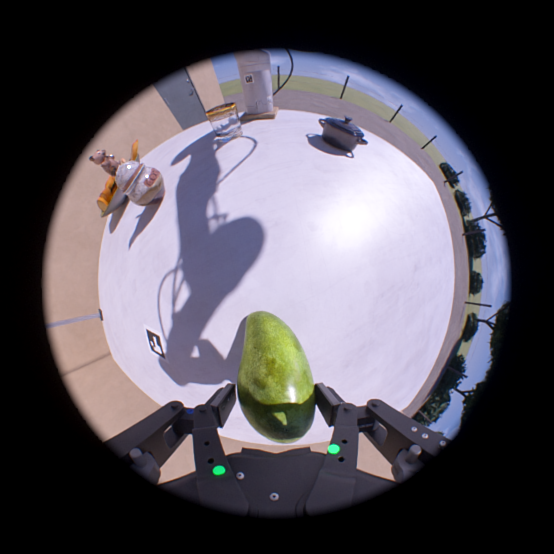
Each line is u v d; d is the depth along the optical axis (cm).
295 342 9.8
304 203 14.9
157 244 15.6
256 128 14.0
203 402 16.8
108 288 16.8
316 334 15.5
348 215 14.8
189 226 15.3
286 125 13.8
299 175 14.6
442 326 14.7
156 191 11.8
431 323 14.9
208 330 15.9
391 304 15.1
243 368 8.2
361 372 15.7
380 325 15.3
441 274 14.2
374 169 13.9
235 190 15.0
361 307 15.3
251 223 15.1
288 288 15.4
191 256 15.5
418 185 13.1
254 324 11.3
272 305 15.5
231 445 20.8
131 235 15.7
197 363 16.2
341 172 14.4
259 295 15.5
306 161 14.4
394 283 15.0
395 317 15.2
